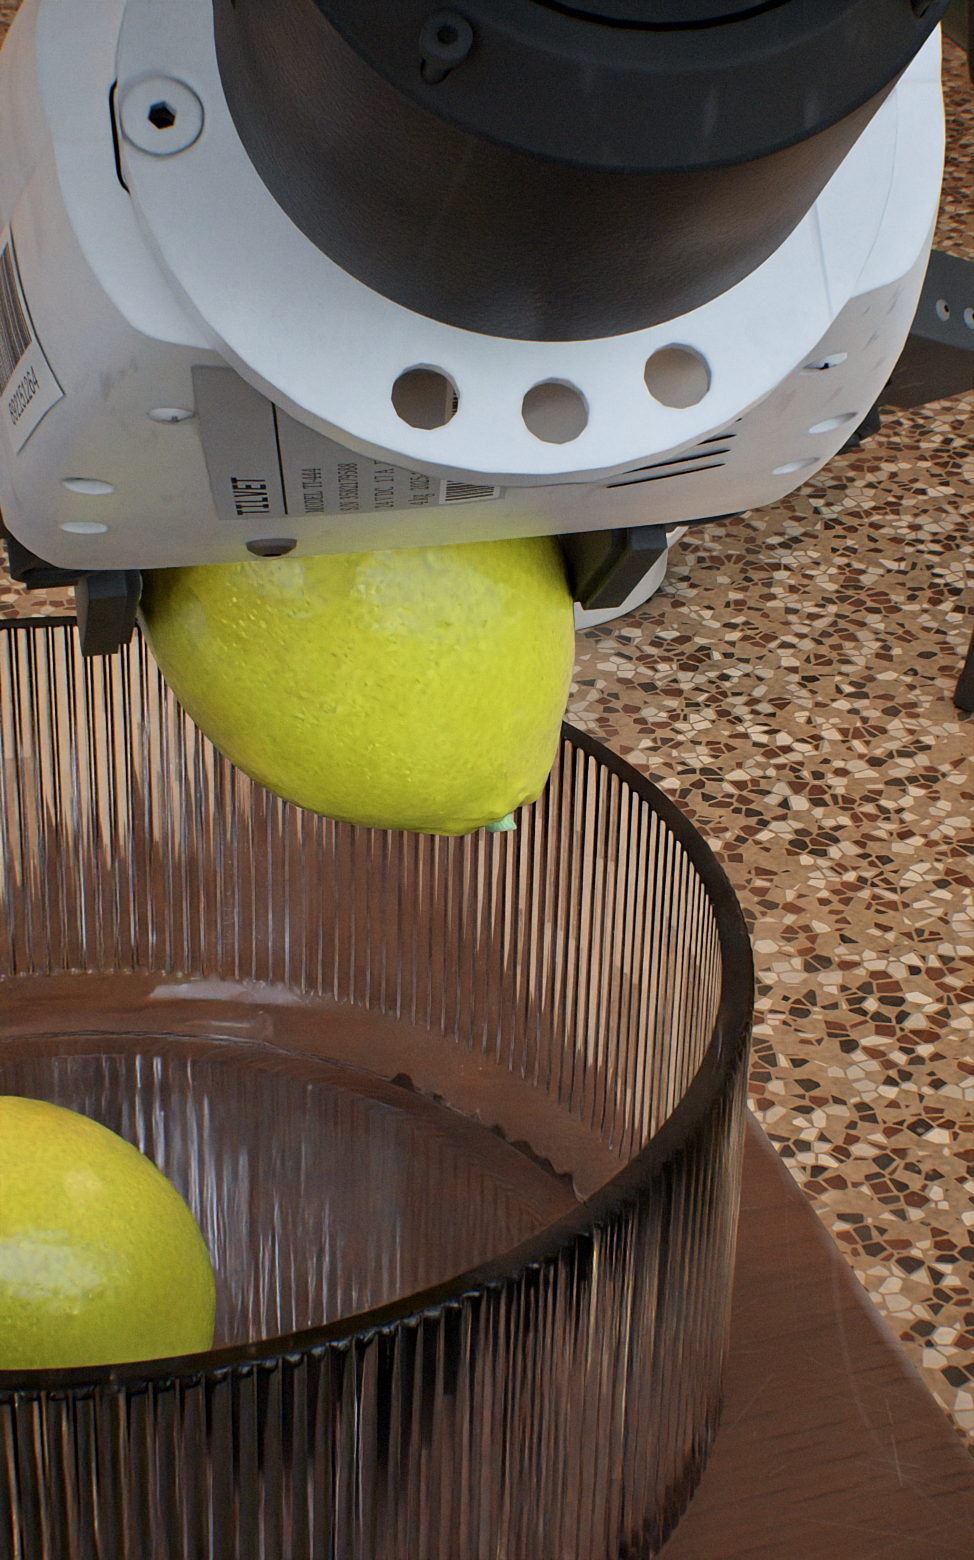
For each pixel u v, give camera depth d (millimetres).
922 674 2435
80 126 319
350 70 261
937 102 332
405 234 283
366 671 458
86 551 392
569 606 479
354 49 258
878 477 2725
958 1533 579
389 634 456
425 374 322
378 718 461
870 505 2679
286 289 314
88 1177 545
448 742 466
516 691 468
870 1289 1826
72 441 348
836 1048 2023
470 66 254
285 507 370
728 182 264
